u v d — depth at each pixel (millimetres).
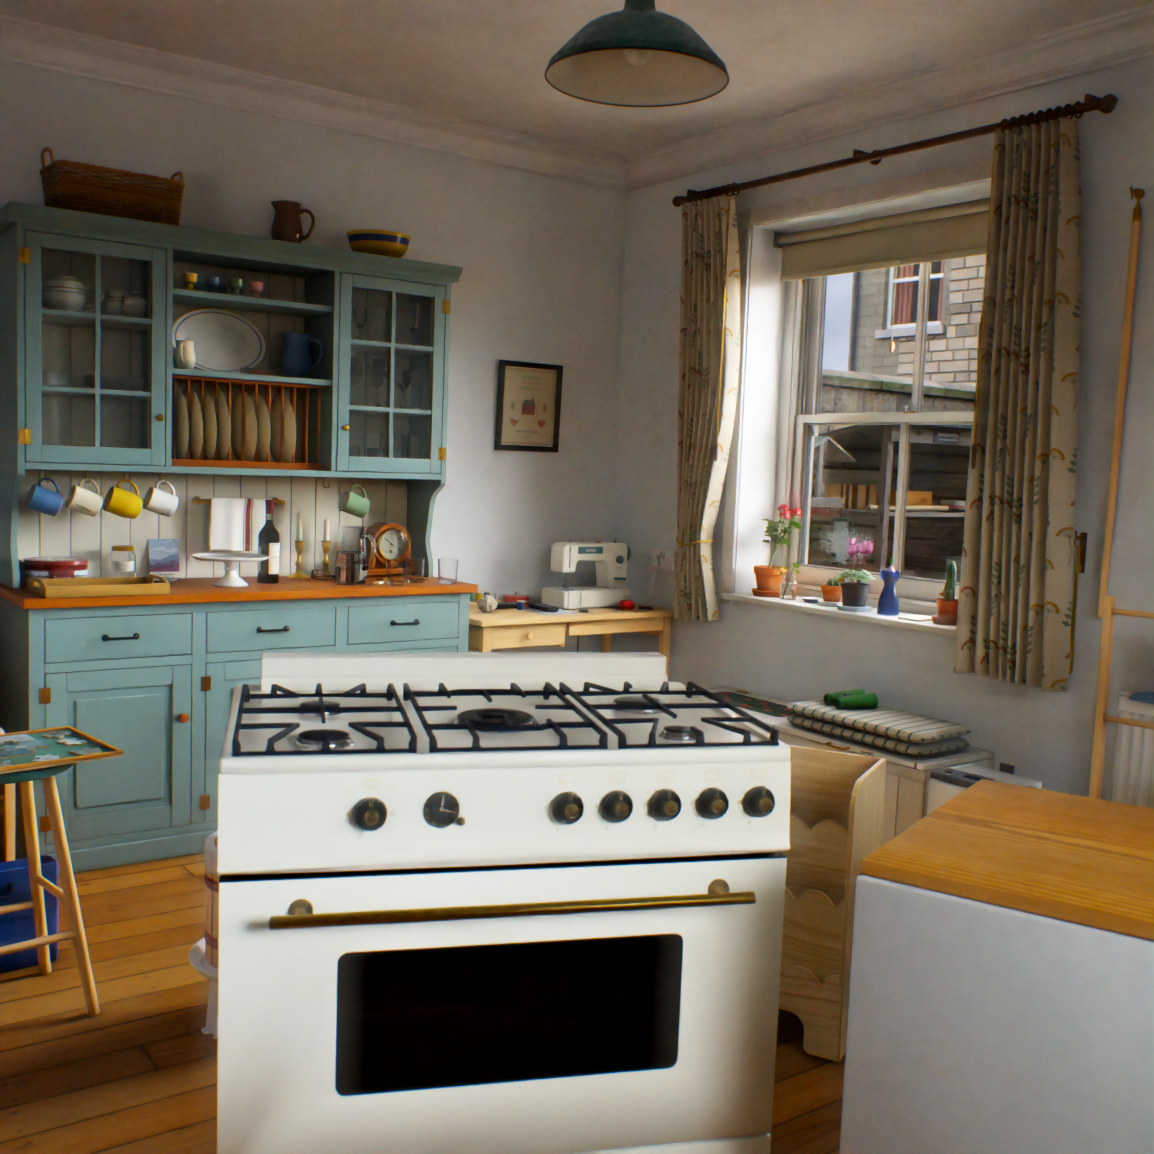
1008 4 3422
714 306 4806
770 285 4899
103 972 3096
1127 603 3583
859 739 3977
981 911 1661
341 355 4388
